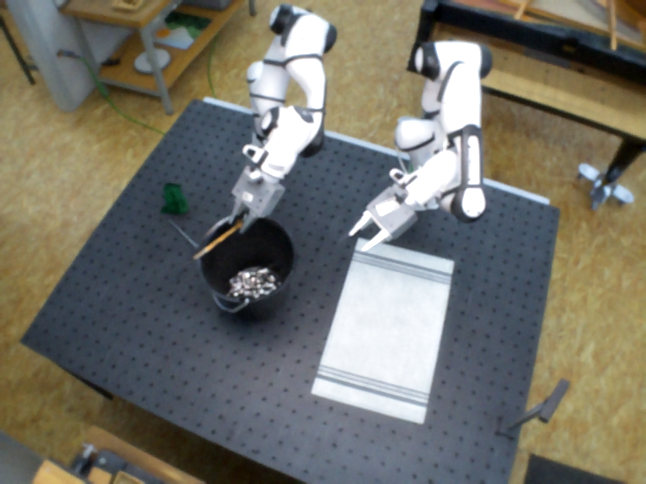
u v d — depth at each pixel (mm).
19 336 2448
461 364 1569
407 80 3496
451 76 1263
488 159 3104
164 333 1621
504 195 1931
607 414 2244
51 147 3165
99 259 1770
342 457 1418
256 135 1921
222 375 1549
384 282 1724
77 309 1662
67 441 2171
